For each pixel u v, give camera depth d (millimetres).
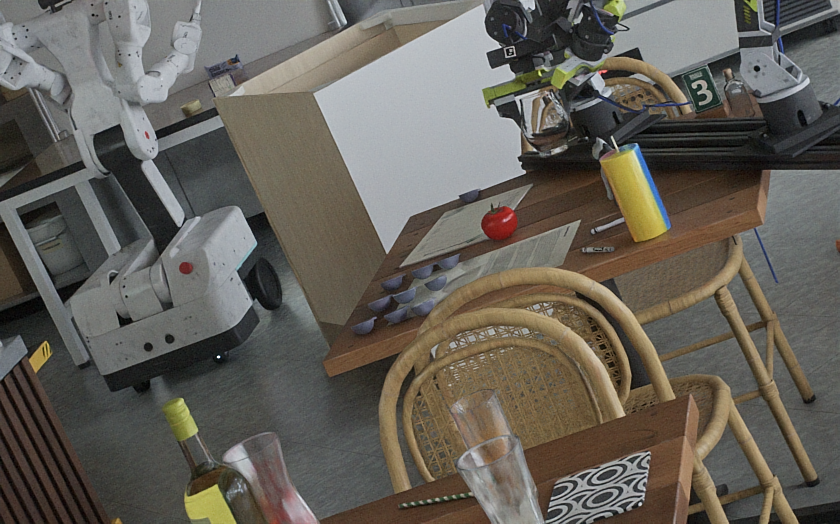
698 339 5430
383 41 6569
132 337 7132
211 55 8151
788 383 4908
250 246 7415
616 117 4279
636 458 2767
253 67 7966
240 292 7196
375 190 5799
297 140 5991
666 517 2569
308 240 6303
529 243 3948
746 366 5117
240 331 7099
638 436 2847
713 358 5260
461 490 2937
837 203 5973
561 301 3393
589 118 4258
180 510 5909
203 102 7676
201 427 6566
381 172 5804
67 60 7266
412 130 5837
